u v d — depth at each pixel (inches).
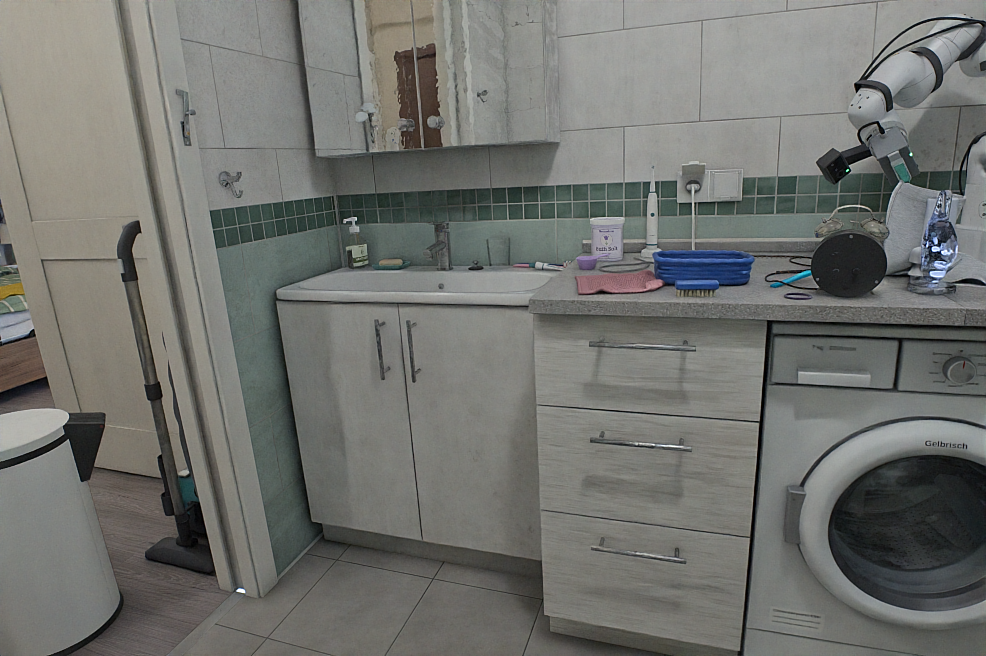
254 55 62.00
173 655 57.67
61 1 74.43
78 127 79.22
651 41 60.14
